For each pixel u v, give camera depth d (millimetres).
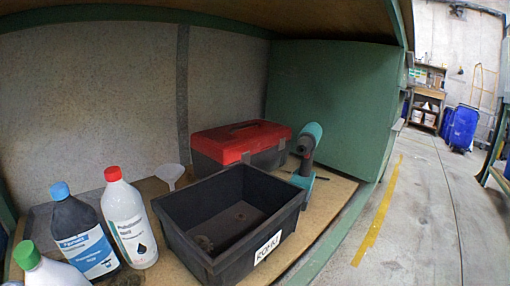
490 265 392
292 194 497
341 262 615
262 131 769
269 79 1008
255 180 572
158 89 691
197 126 880
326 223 553
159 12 528
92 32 434
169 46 662
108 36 481
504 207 743
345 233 536
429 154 1816
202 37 749
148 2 465
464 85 2525
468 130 1754
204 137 658
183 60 723
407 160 1595
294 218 482
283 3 517
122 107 606
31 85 329
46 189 432
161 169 623
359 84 702
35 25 247
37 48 307
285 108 981
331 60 757
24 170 356
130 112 634
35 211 351
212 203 529
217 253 423
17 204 334
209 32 763
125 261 348
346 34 779
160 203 393
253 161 707
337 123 808
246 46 935
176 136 814
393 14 310
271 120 1061
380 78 637
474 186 1098
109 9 405
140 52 588
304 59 842
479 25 1861
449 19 2328
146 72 633
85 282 163
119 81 568
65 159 480
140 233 321
